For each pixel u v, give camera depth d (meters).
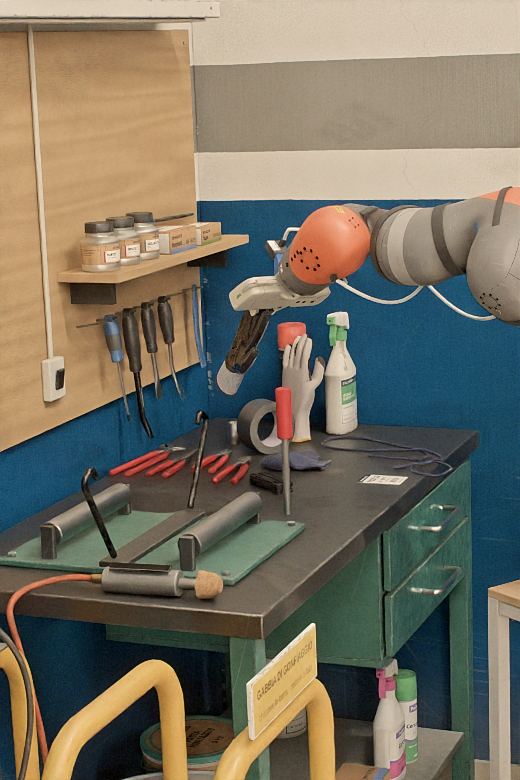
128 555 2.855
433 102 3.691
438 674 3.957
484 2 3.606
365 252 3.056
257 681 2.171
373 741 3.593
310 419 3.951
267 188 3.876
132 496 3.319
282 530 3.002
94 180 3.426
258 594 2.693
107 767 3.619
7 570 2.872
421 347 3.813
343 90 3.762
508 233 2.765
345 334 3.767
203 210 3.947
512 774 3.921
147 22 3.417
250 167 3.882
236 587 2.733
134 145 3.587
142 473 3.497
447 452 3.572
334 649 3.262
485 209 2.841
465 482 3.693
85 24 3.398
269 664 2.218
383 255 2.933
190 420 3.950
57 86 3.269
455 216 2.873
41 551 2.932
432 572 3.478
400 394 3.854
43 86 3.219
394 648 3.251
